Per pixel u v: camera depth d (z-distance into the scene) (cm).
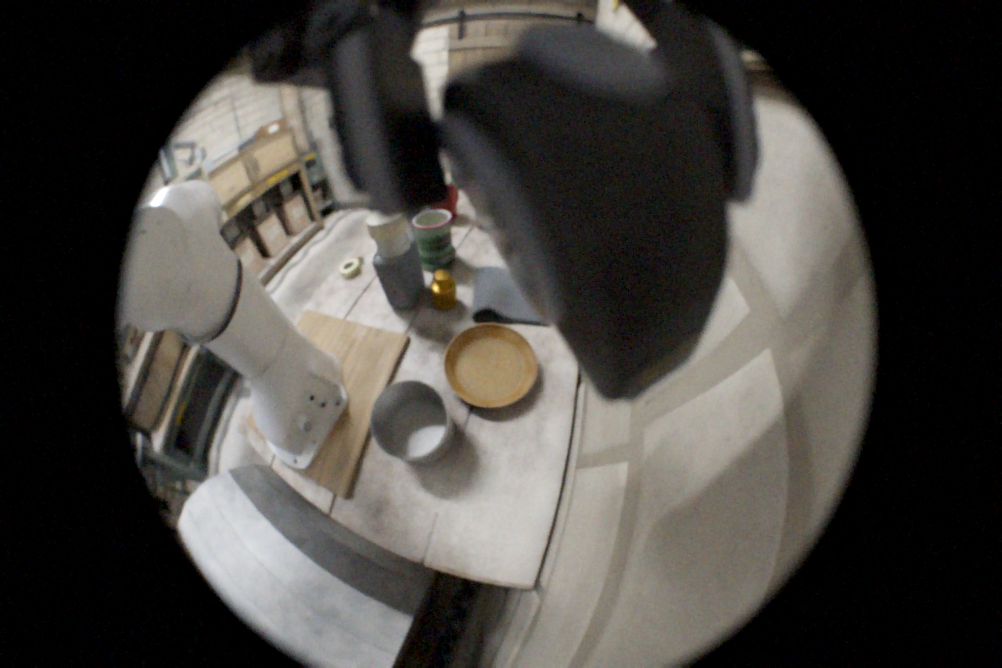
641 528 10.2
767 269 5.8
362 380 33.9
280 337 20.4
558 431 31.9
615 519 13.9
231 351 13.5
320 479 23.6
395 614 13.4
